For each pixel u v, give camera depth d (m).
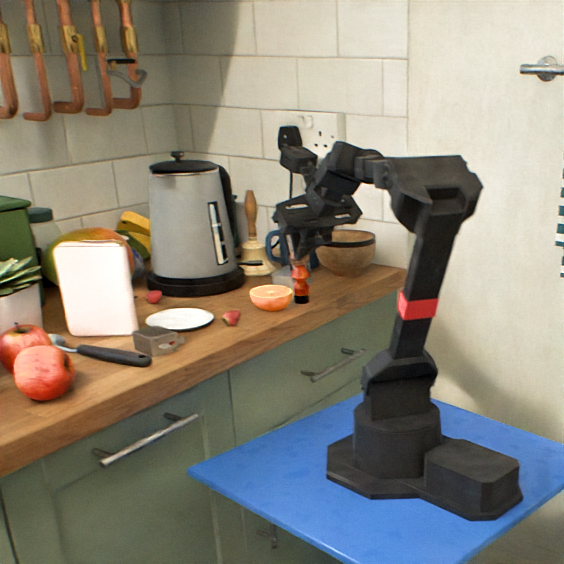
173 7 1.630
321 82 1.522
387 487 1.055
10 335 1.030
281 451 1.164
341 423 1.251
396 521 0.996
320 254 1.499
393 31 1.409
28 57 1.421
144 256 1.597
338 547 0.944
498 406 1.615
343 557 0.931
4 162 1.428
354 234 1.571
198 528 1.259
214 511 1.277
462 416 1.279
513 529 1.719
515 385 1.575
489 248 1.488
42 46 1.357
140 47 1.624
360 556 0.928
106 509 1.078
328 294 1.422
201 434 1.212
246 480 1.086
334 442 1.172
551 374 1.525
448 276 1.556
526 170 1.393
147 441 1.045
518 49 1.320
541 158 1.371
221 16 1.579
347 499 1.043
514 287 1.493
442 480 1.026
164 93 1.705
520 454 1.162
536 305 1.484
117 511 1.097
